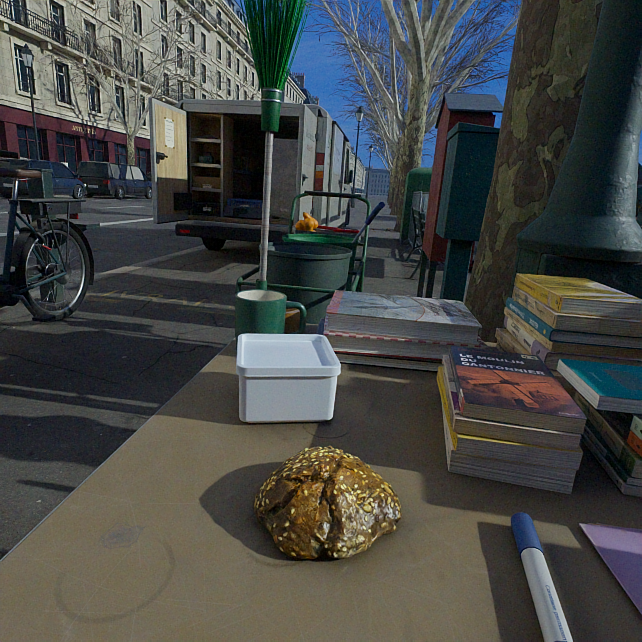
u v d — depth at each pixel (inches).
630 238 42.94
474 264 82.99
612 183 43.31
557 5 64.91
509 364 20.94
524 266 50.99
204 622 10.86
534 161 70.49
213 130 235.46
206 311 138.96
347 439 19.31
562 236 44.39
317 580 12.24
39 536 13.09
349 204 375.00
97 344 105.98
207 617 10.99
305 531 12.93
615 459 17.78
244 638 10.54
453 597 12.00
